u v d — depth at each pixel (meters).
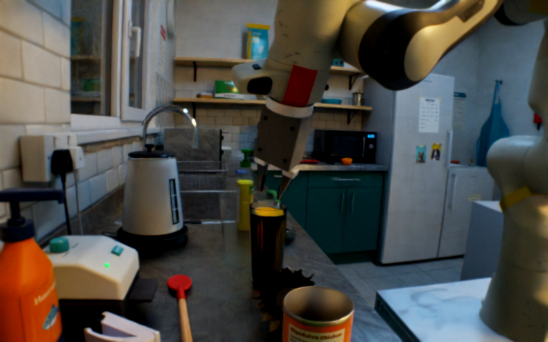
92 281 0.403
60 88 0.653
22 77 0.512
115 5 1.186
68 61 0.684
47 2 0.577
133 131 1.252
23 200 0.273
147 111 1.759
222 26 2.794
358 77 3.132
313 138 3.127
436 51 0.357
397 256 2.786
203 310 0.491
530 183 0.531
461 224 2.891
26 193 0.273
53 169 0.535
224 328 0.447
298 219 2.608
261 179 0.541
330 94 3.100
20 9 0.496
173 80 2.674
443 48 0.369
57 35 0.624
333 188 2.629
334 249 2.718
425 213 2.778
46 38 0.581
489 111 3.270
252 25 2.717
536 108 0.528
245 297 0.540
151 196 0.720
